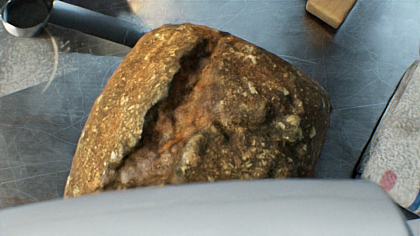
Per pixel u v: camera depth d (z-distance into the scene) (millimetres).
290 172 301
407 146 355
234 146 290
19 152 377
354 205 67
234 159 288
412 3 406
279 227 63
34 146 378
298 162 308
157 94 293
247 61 319
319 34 399
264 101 304
